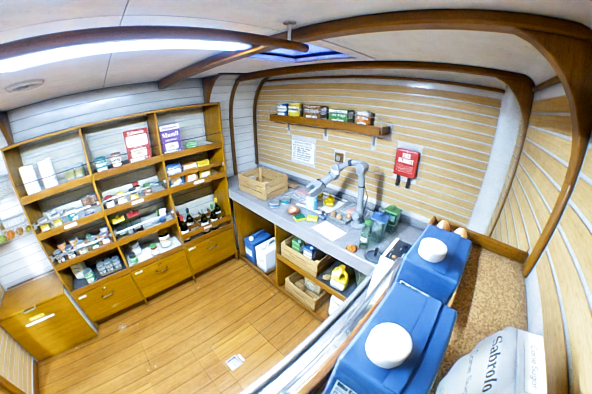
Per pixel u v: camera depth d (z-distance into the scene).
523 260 0.384
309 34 0.574
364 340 0.128
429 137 1.322
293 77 2.003
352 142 1.793
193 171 1.925
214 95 2.092
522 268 0.369
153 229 1.805
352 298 1.007
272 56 1.199
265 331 1.780
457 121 1.147
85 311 1.480
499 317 0.284
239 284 2.292
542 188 0.394
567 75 0.191
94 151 1.531
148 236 2.119
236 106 2.366
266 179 2.400
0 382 0.567
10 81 0.441
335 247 1.391
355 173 1.874
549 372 0.129
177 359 1.478
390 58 0.965
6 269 1.119
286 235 2.037
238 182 2.459
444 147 1.265
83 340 1.424
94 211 1.458
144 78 1.410
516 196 0.650
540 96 0.497
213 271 2.462
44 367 1.079
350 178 1.929
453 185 1.290
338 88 1.708
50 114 1.185
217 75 1.787
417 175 1.474
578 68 0.169
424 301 0.150
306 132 2.121
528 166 0.560
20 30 0.210
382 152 1.628
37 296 1.153
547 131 0.416
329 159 2.027
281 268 2.157
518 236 0.492
